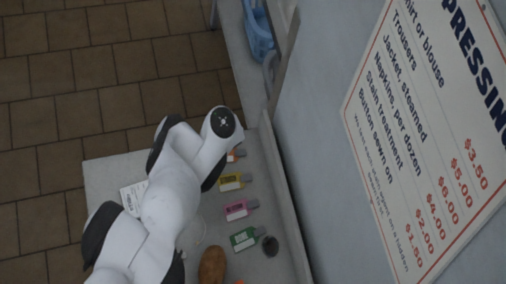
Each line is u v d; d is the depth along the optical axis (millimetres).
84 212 2575
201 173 1467
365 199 1340
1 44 2854
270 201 1782
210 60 3058
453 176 1016
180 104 2908
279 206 1760
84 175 1700
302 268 1634
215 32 3143
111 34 3005
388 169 1220
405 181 1163
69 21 2989
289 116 1735
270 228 1744
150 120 2836
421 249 1136
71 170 2647
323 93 1492
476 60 927
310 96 1572
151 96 2895
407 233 1178
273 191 1799
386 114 1204
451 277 1061
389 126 1198
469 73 947
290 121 1732
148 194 1166
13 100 2738
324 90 1485
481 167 944
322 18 1450
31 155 2640
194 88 2964
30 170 2609
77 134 2729
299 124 1668
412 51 1091
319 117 1532
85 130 2745
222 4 2966
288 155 1779
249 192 1781
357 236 1399
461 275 1032
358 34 1287
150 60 2984
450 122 1007
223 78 3025
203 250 1674
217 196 1755
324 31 1447
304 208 1702
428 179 1088
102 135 2752
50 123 2725
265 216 1757
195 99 2937
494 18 880
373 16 1219
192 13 3167
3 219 2492
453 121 999
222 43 3120
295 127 1699
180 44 3064
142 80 2924
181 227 1178
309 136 1609
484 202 946
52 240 2495
